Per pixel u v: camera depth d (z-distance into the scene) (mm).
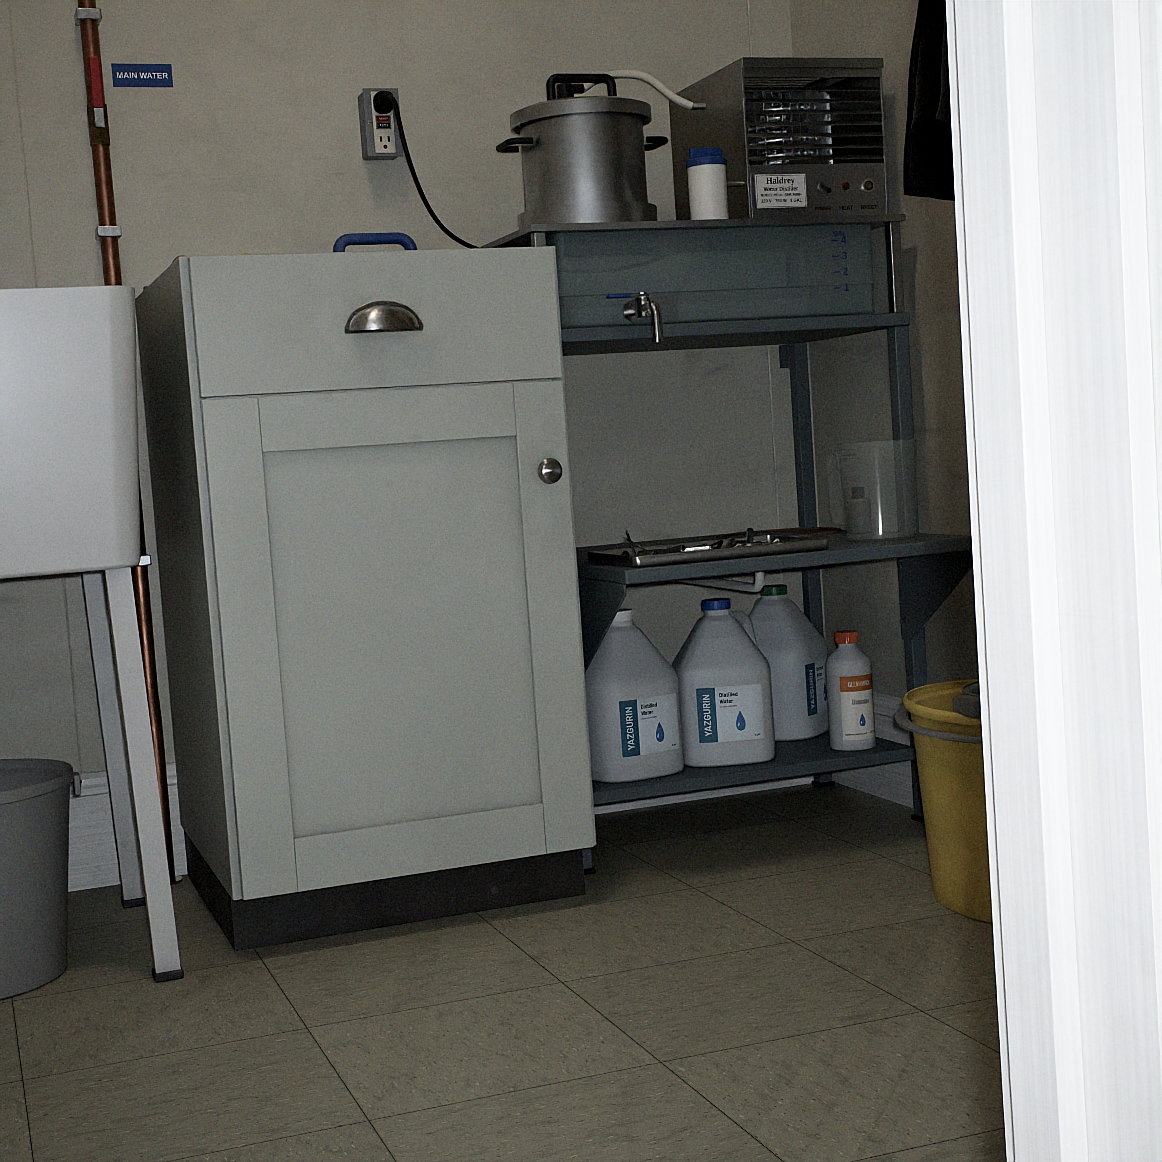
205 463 2214
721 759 2708
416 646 2310
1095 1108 656
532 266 2331
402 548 2298
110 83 2693
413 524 2301
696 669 2704
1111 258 602
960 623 2723
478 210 2897
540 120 2647
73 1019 2075
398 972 2167
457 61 2873
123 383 2127
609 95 2715
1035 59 632
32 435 2094
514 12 2902
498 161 2904
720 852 2667
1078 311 621
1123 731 618
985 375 658
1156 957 614
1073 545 636
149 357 2583
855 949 2132
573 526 2389
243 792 2235
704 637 2728
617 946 2212
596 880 2549
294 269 2225
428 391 2291
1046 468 642
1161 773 611
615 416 2994
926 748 2266
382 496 2285
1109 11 592
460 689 2333
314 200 2805
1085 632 634
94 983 2215
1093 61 602
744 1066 1767
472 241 2896
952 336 2672
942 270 2683
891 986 1985
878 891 2386
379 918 2375
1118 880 629
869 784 3012
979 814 2183
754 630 2921
